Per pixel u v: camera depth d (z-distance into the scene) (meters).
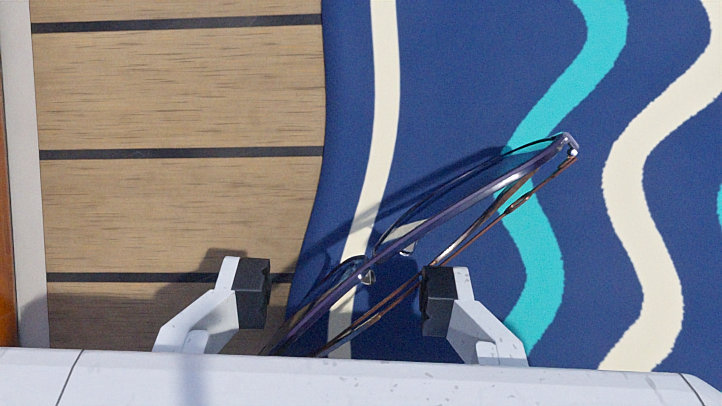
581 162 0.219
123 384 0.135
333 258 0.230
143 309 0.241
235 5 0.227
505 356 0.158
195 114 0.232
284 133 0.230
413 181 0.225
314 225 0.230
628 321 0.222
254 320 0.182
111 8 0.232
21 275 0.250
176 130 0.234
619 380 0.145
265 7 0.226
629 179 0.218
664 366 0.222
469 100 0.221
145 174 0.236
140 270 0.240
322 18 0.223
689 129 0.215
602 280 0.222
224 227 0.235
